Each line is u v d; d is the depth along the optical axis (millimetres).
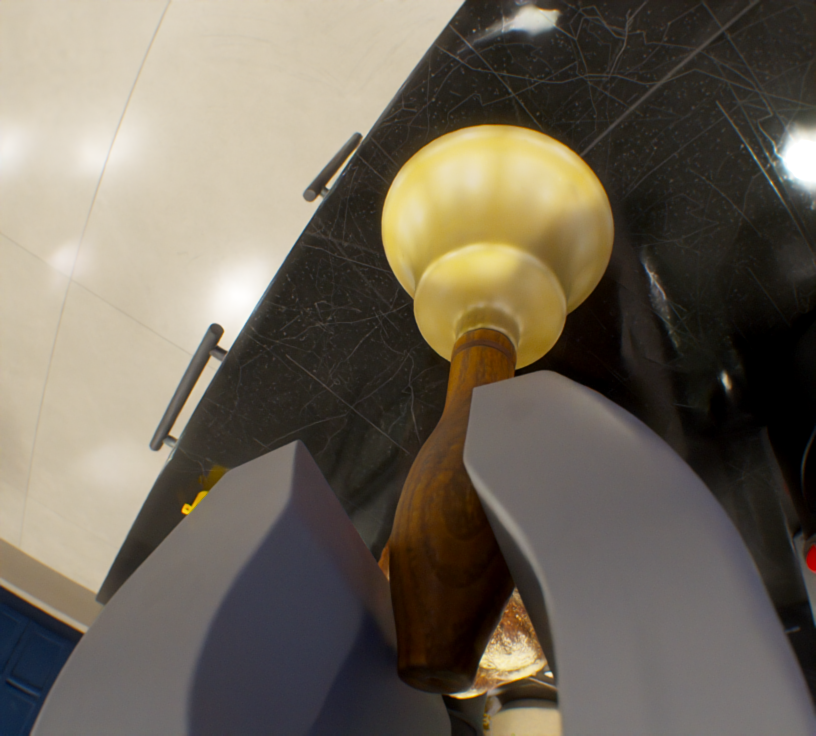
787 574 308
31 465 1880
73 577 2450
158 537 396
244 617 65
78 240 1217
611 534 50
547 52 165
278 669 68
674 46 155
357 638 87
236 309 1272
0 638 2632
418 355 251
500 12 159
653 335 224
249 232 1140
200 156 1046
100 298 1318
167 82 955
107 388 1524
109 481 1826
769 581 315
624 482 56
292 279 237
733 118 164
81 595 2559
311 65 907
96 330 1389
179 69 937
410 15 830
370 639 91
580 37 159
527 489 62
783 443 200
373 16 839
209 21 873
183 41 901
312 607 78
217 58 917
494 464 69
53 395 1594
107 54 928
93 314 1356
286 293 242
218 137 1016
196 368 431
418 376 259
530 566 58
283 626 71
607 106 172
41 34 907
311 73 916
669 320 218
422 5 816
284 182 1058
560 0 153
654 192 187
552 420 74
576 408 75
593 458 63
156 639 60
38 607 2896
